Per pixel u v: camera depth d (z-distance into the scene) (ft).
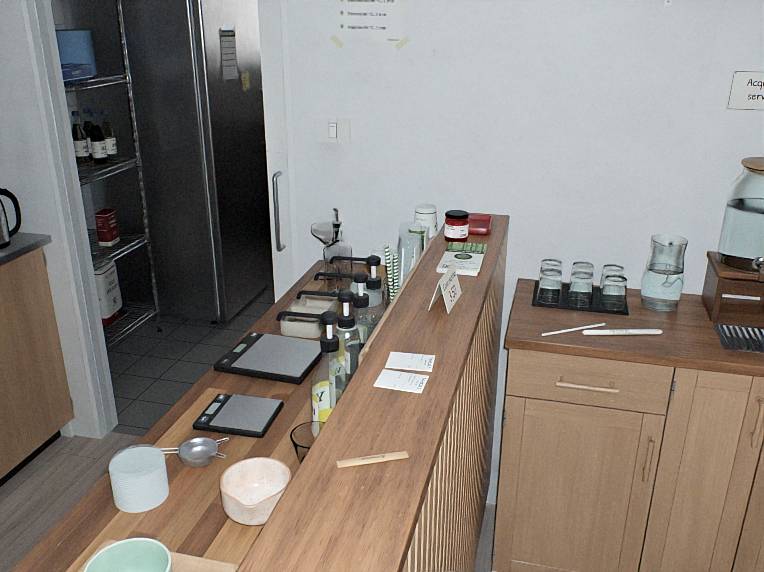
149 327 13.175
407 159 7.313
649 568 6.727
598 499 6.608
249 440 4.718
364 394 3.968
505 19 6.595
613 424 6.273
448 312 4.987
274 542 2.890
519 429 6.524
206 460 4.513
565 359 6.158
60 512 8.448
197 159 12.029
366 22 6.912
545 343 6.079
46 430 9.260
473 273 5.661
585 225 7.110
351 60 7.084
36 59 7.956
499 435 8.244
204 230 12.502
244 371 5.479
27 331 8.745
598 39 6.463
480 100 6.918
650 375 6.020
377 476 3.290
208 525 3.959
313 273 7.570
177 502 4.138
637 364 6.012
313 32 7.076
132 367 11.753
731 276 6.274
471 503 6.018
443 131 7.117
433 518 3.690
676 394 6.024
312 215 7.809
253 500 4.081
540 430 6.493
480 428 6.209
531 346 6.121
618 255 7.138
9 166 8.560
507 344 6.170
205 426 4.782
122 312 13.744
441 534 4.096
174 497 4.179
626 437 6.305
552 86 6.708
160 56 11.516
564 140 6.860
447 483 4.139
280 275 8.337
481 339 5.417
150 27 11.378
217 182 12.155
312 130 7.452
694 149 6.602
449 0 6.655
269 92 7.553
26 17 7.790
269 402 5.036
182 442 4.694
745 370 5.735
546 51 6.609
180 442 4.694
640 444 6.278
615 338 6.150
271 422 4.852
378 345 4.527
